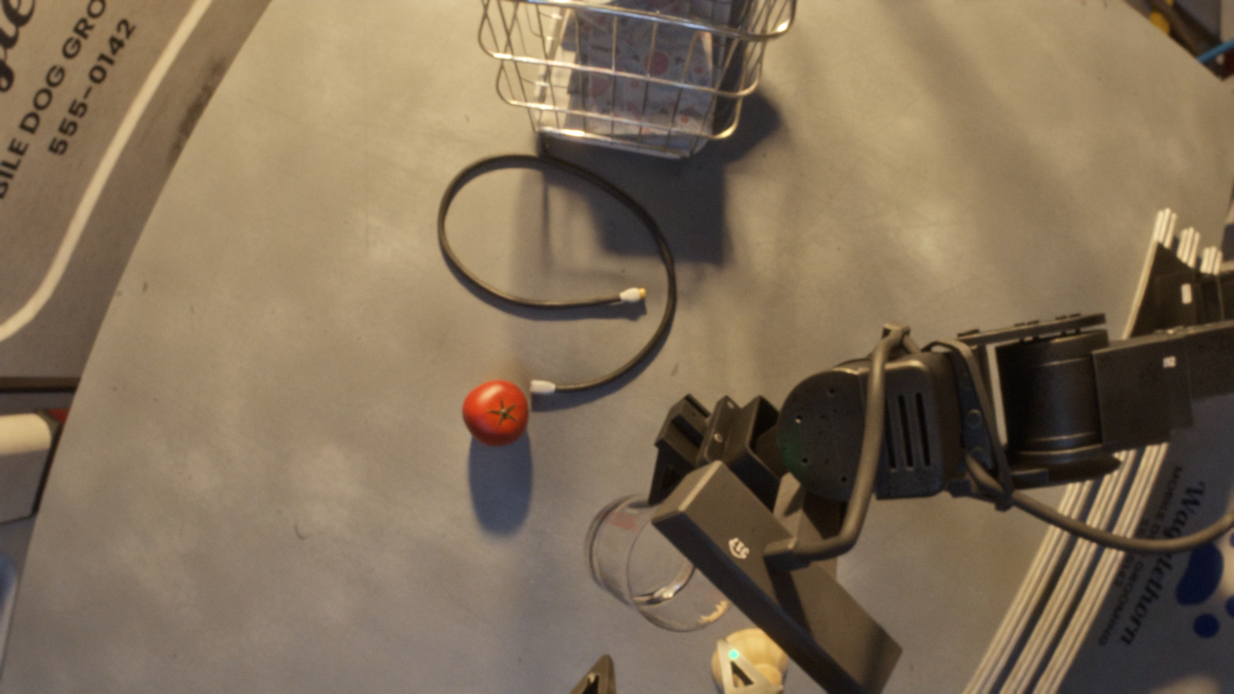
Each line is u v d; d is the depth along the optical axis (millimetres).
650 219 673
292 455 671
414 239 679
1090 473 259
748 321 676
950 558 667
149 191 913
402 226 680
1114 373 247
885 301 677
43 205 724
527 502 670
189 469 670
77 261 826
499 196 681
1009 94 685
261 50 688
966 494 282
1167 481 1130
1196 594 924
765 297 677
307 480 670
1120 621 1081
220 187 682
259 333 676
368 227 680
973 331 293
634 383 674
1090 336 255
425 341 675
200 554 667
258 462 671
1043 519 254
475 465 671
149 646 663
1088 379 255
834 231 679
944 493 669
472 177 681
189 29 814
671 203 680
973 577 666
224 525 668
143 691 660
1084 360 255
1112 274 678
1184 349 234
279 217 680
